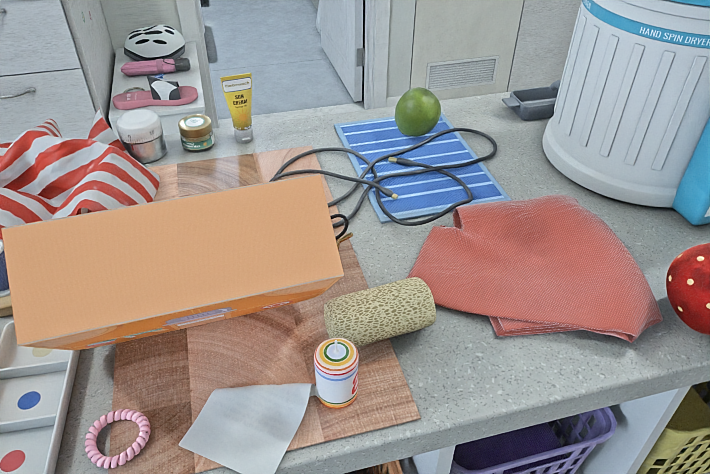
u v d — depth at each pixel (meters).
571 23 2.843
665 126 0.712
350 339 0.563
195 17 2.352
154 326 0.521
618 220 0.767
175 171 0.844
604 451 0.825
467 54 2.801
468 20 2.690
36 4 1.633
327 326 0.597
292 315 0.632
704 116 0.696
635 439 0.751
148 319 0.455
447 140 0.912
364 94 2.872
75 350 0.579
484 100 1.026
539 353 0.598
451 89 2.901
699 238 0.740
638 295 0.610
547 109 0.962
